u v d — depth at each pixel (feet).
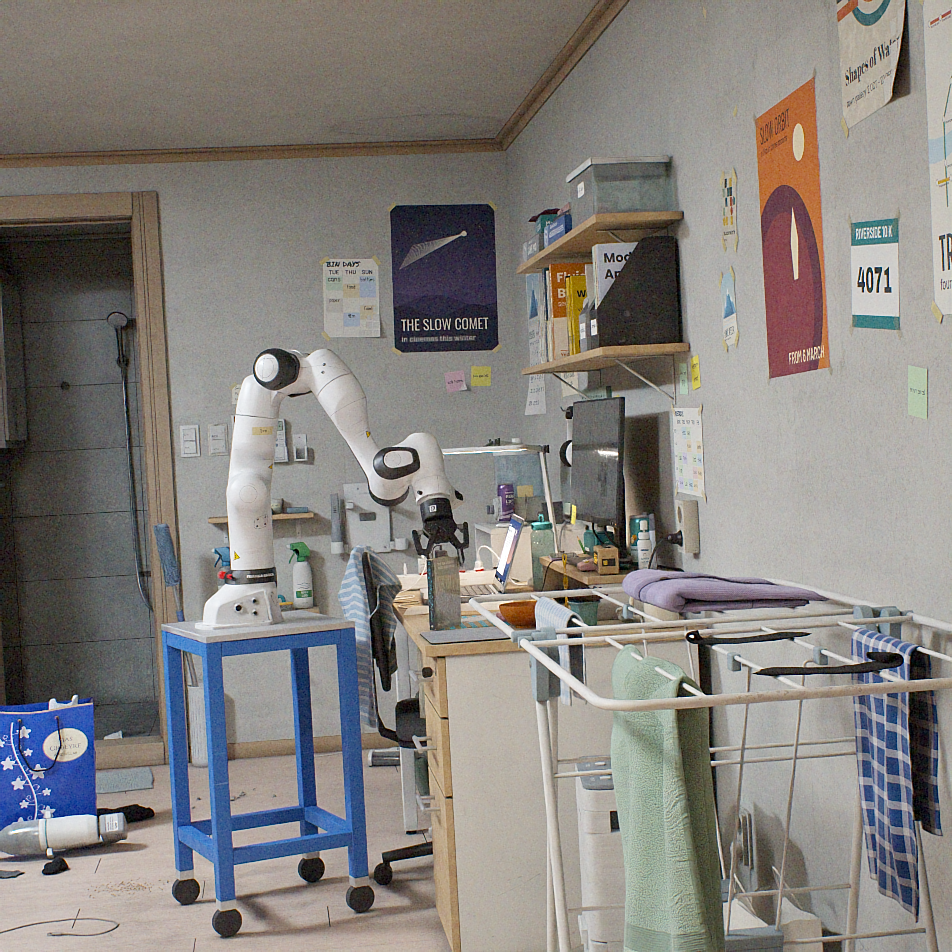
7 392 24.157
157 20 14.611
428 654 12.378
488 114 19.817
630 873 6.893
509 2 14.635
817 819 10.406
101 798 19.366
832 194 9.501
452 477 21.612
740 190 11.288
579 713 12.555
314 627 13.964
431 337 21.537
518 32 15.769
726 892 8.725
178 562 21.220
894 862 7.440
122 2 13.958
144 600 26.151
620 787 7.209
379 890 14.841
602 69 15.439
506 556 15.768
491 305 21.621
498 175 21.602
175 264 21.139
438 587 13.281
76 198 20.926
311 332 21.359
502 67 17.267
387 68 17.025
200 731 20.889
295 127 19.991
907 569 8.695
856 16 8.954
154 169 21.083
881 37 8.617
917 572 8.562
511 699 12.492
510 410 21.684
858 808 8.657
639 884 6.847
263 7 14.362
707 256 12.208
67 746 17.193
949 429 8.059
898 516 8.778
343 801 18.526
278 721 21.412
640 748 6.950
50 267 26.205
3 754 17.063
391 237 21.451
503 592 15.311
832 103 9.417
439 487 13.580
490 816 12.491
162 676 21.194
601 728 12.578
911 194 8.362
